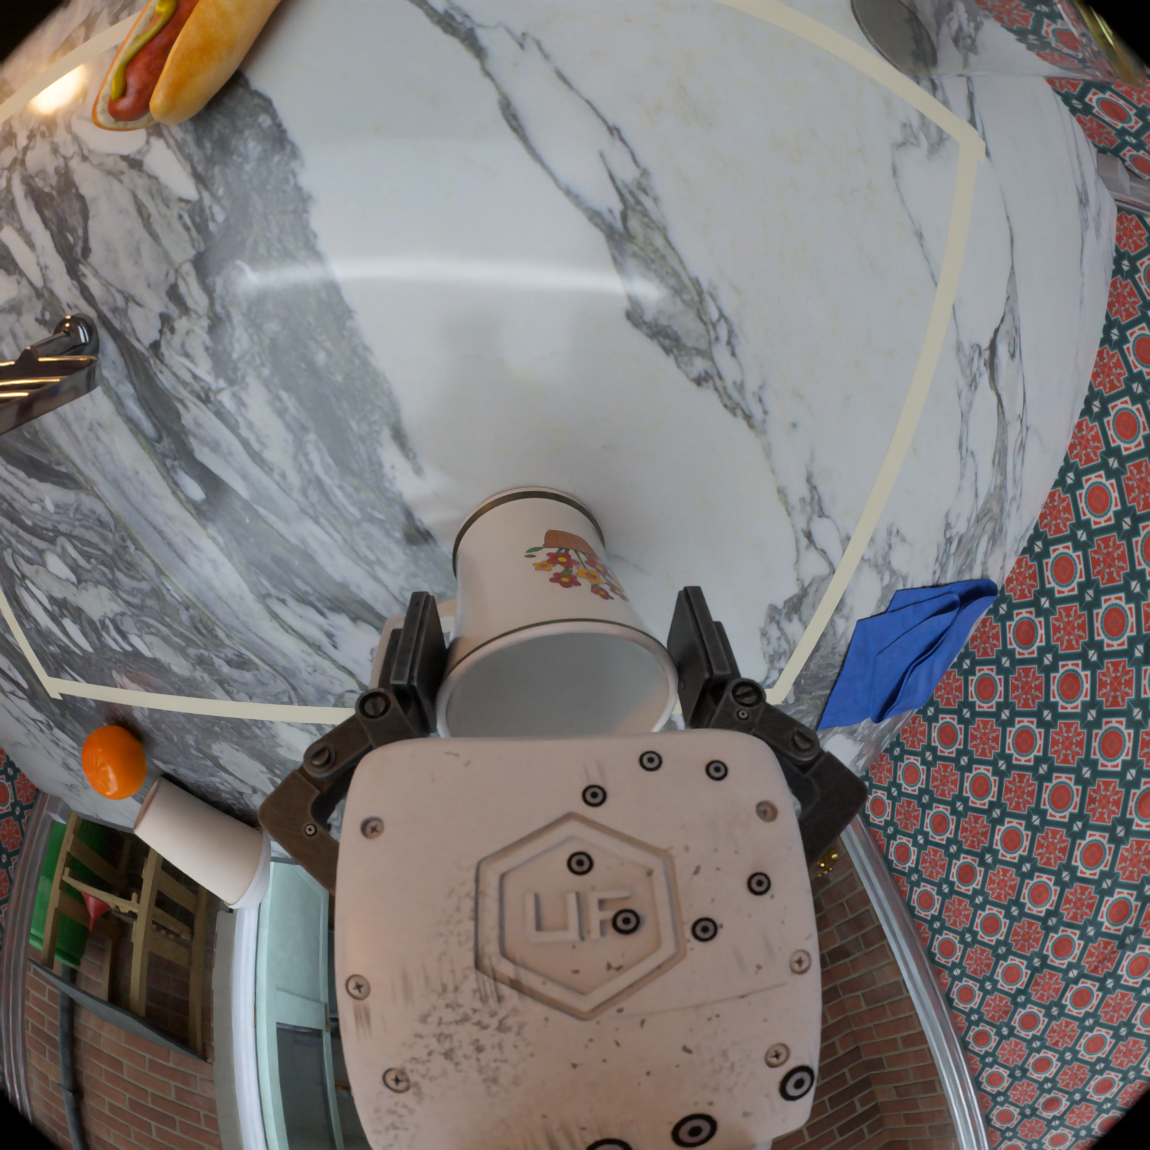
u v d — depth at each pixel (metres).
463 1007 0.059
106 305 0.116
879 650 0.356
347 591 0.234
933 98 0.105
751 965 0.065
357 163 0.121
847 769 0.117
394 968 0.063
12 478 0.136
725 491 0.240
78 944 0.596
